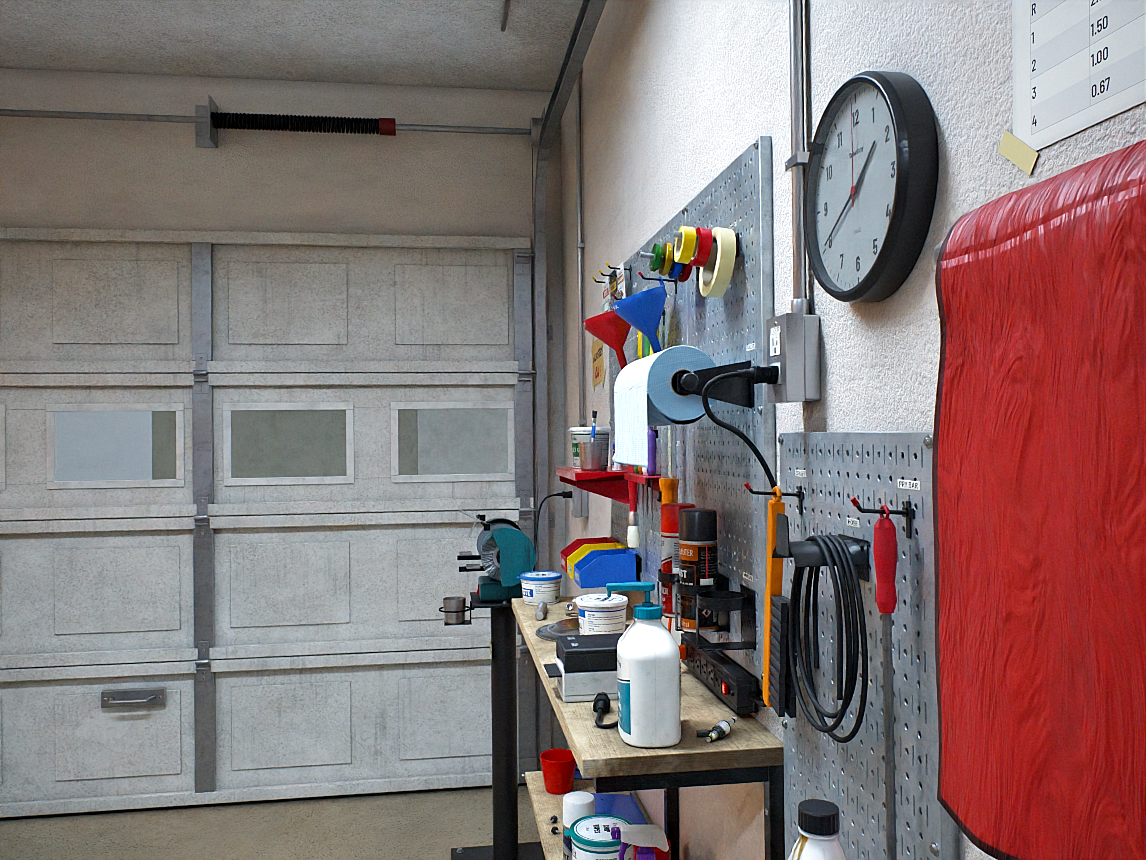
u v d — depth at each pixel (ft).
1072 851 1.883
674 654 4.301
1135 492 1.682
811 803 2.351
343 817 10.690
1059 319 1.883
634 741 4.275
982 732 2.150
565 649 5.013
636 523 6.794
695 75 5.688
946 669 2.337
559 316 11.895
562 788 7.582
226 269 11.224
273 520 11.152
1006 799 2.058
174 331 11.100
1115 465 1.717
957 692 2.283
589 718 4.725
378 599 11.436
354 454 11.390
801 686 3.944
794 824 4.046
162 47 10.426
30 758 10.831
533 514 11.614
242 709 11.164
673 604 5.323
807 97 3.973
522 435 11.604
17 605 10.831
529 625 7.043
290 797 11.145
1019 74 2.519
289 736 11.239
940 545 2.348
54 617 10.869
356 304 11.441
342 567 11.353
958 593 2.274
